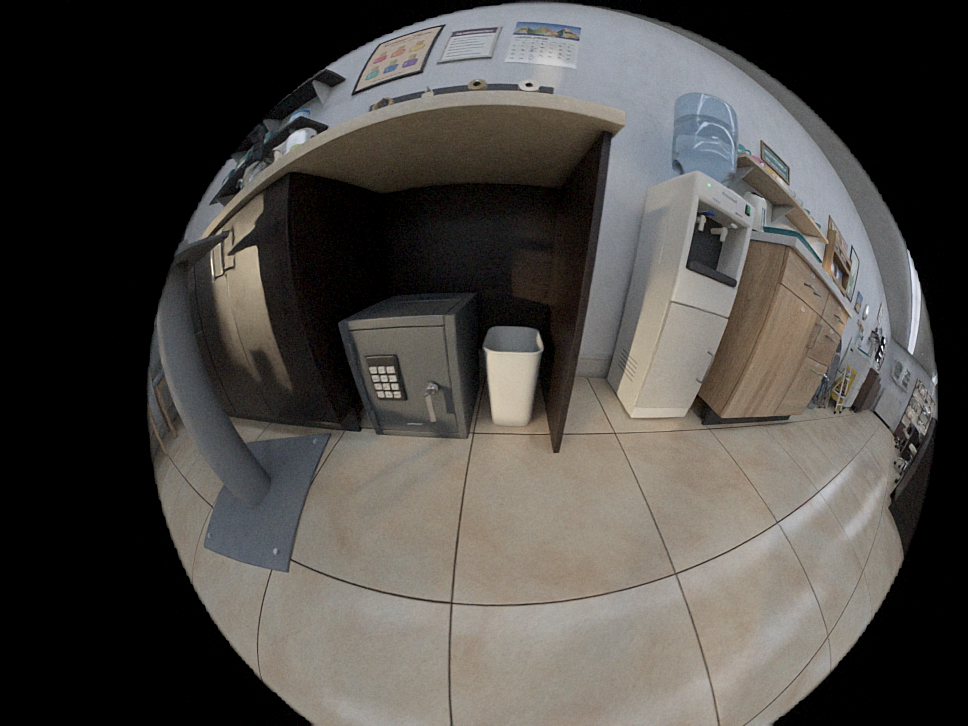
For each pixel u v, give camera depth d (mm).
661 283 673
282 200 184
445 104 166
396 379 575
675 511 569
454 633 290
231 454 251
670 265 611
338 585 290
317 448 570
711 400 889
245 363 377
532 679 231
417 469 614
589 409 961
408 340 527
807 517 472
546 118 229
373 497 505
